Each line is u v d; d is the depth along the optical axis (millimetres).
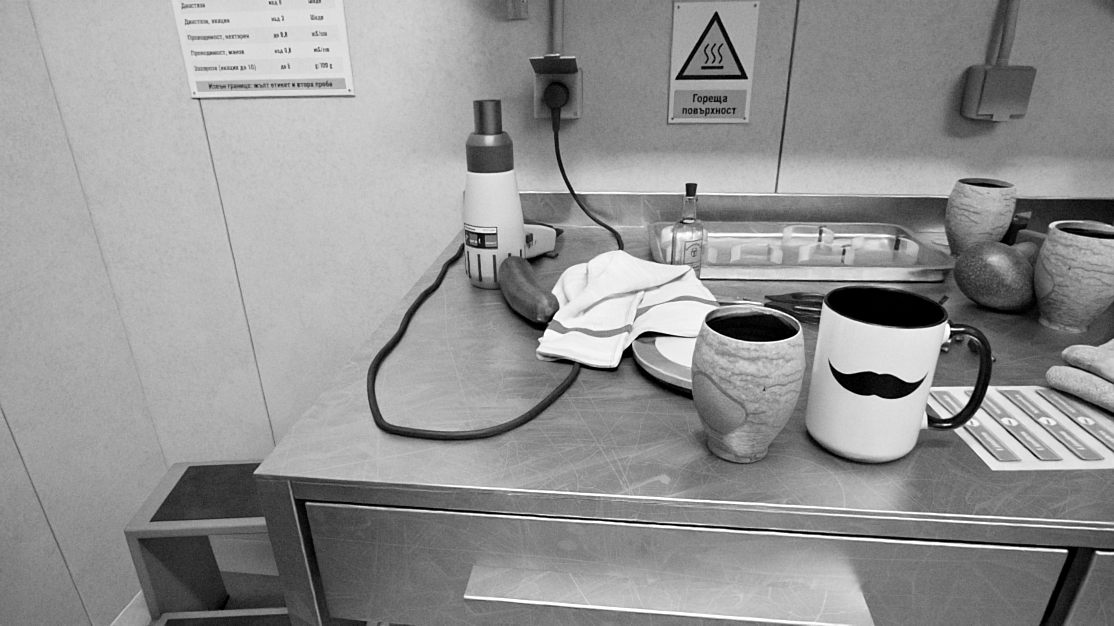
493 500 507
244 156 1201
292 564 561
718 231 1075
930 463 519
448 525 522
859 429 505
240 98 1158
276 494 531
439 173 1171
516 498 503
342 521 534
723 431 508
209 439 1483
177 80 1158
